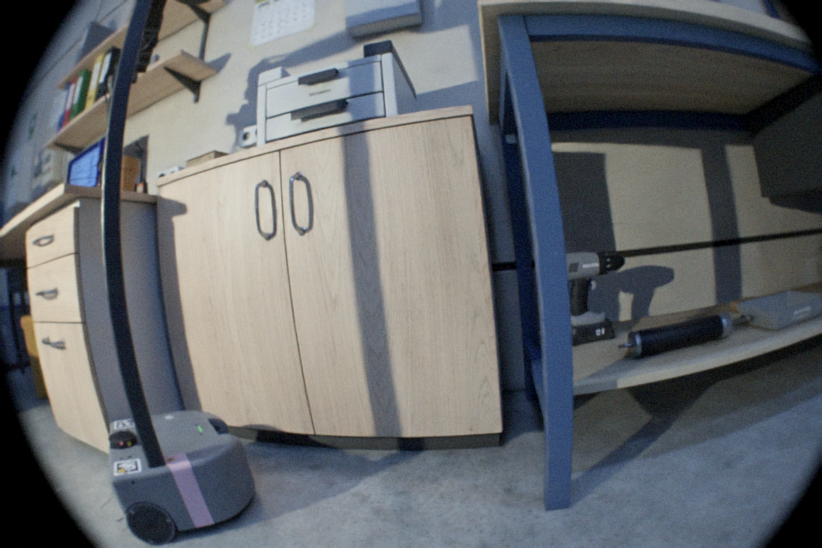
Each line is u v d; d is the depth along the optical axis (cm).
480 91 125.4
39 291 66.1
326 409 90.2
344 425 89.7
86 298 70.1
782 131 80.3
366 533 58.2
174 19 133.3
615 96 97.5
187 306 95.7
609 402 103.3
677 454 65.6
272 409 92.6
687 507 47.2
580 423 94.0
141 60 83.1
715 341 71.3
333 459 89.3
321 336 89.6
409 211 85.6
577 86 91.2
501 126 110.4
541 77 85.8
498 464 80.6
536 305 125.2
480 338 84.2
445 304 85.1
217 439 65.0
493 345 83.9
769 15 101.1
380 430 88.4
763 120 89.6
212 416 77.8
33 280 72.5
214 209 93.2
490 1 54.0
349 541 55.6
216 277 93.7
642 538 44.0
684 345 71.9
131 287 87.8
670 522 45.2
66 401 71.4
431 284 85.4
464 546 52.8
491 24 60.9
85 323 68.8
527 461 79.8
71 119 128.1
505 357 127.2
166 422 71.1
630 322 107.1
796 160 76.3
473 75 125.5
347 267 88.0
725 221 113.5
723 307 100.0
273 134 92.1
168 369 98.3
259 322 92.0
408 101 105.4
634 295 120.1
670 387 102.2
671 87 87.0
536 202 58.1
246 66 138.4
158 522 45.7
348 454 92.1
